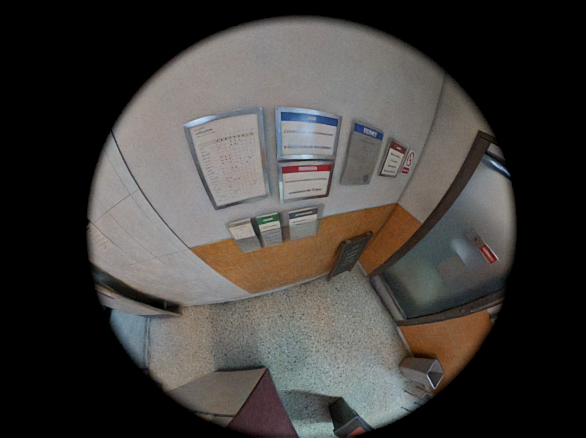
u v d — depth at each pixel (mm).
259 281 1033
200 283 717
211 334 822
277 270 969
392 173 570
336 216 701
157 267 401
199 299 975
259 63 100
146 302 616
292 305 1267
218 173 290
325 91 206
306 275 1374
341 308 1237
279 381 565
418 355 482
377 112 279
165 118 96
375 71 134
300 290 1418
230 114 180
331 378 593
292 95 201
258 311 1169
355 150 396
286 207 524
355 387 463
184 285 655
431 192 552
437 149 380
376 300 1268
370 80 169
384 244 1178
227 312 1085
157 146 130
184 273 553
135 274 312
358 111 273
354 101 240
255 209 469
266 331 1001
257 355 769
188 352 533
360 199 674
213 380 304
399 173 614
